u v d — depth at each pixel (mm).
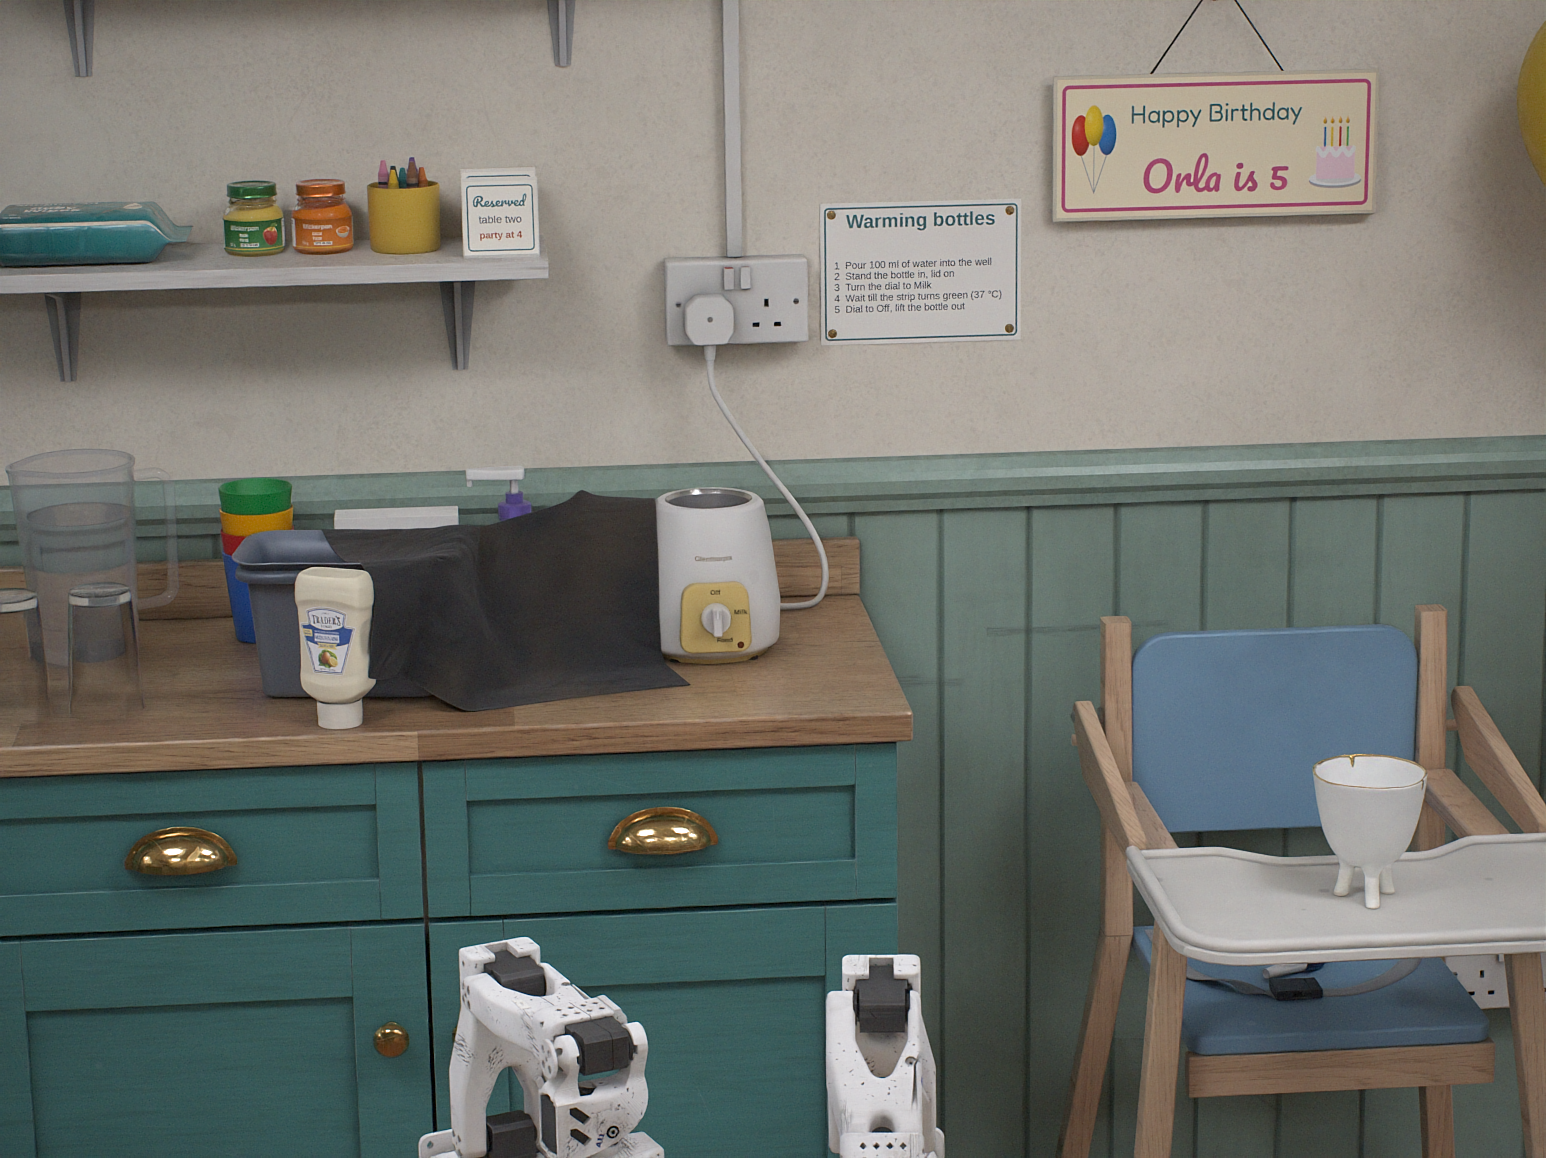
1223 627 3738
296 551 3378
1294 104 3582
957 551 3690
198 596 3608
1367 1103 3895
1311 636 3572
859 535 3675
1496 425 3709
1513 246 3661
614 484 3622
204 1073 3301
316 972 3278
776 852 3298
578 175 3552
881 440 3652
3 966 3248
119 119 3496
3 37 3465
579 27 3515
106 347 3553
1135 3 3560
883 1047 2239
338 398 3588
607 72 3529
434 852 3258
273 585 3281
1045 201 3603
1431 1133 3752
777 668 3403
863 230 3592
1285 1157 3902
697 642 3394
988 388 3648
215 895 3250
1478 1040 3363
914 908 3787
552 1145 2113
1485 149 3632
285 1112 3319
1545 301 3680
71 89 3484
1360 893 3196
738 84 3528
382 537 3365
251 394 3578
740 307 3561
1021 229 3609
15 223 3378
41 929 3242
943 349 3633
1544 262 3669
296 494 3595
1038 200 3603
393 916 3271
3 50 3469
